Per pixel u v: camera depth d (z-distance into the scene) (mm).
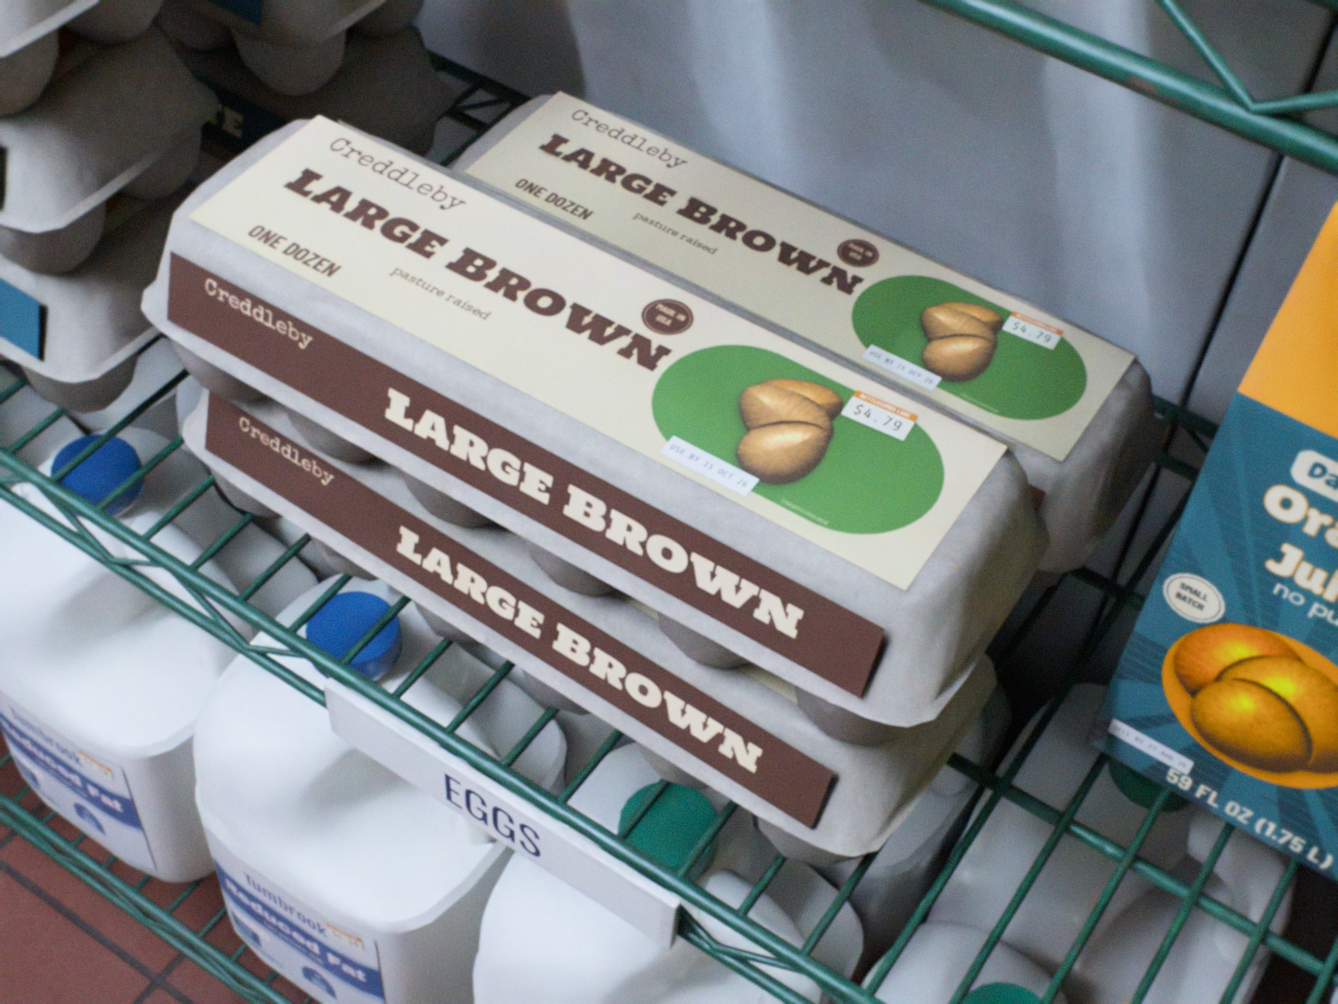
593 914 750
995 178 738
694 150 712
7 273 652
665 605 519
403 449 548
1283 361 485
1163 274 720
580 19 817
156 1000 1114
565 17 822
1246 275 698
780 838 568
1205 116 290
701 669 552
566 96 730
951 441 519
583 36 823
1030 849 793
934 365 641
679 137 829
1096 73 297
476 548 582
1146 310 737
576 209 685
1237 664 556
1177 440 772
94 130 612
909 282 669
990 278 775
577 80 844
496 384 523
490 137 710
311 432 574
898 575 485
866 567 487
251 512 668
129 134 625
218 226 560
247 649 664
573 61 837
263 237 558
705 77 796
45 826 1004
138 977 1123
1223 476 511
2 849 1175
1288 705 555
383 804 848
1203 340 731
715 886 753
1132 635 577
